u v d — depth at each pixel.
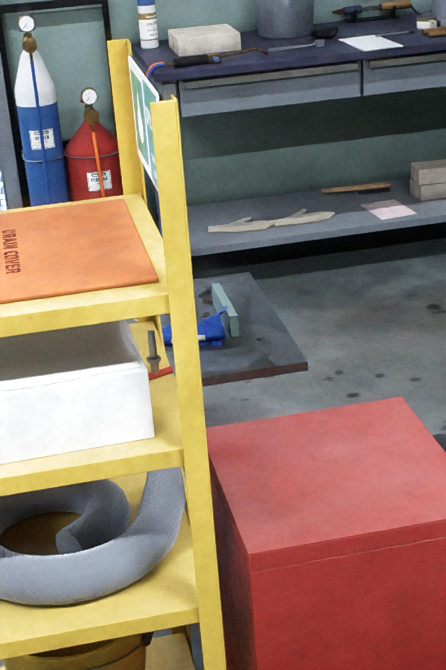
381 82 4.098
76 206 1.914
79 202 1.961
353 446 2.061
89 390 1.633
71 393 1.628
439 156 4.907
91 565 1.769
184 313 1.564
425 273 4.354
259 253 4.678
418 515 1.847
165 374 1.871
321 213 4.473
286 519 1.863
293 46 4.126
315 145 4.775
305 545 1.800
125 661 1.985
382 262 4.490
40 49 4.401
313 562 1.814
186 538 1.939
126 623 1.752
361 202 4.613
